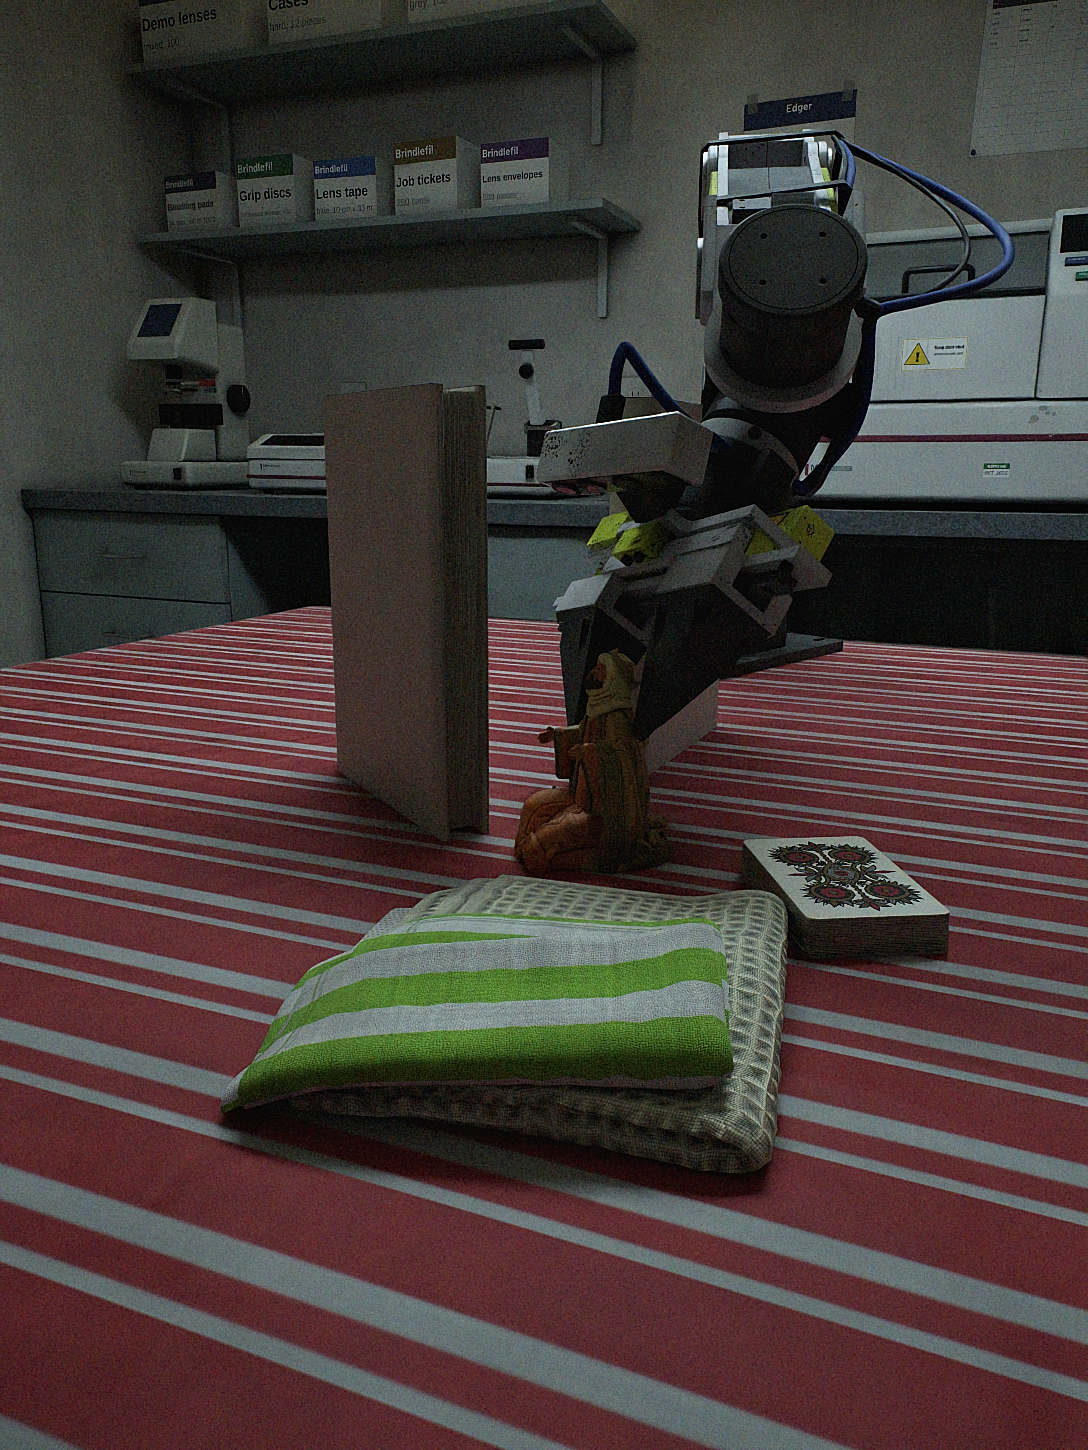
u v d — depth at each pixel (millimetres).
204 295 2762
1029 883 488
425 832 548
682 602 475
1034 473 1589
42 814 573
